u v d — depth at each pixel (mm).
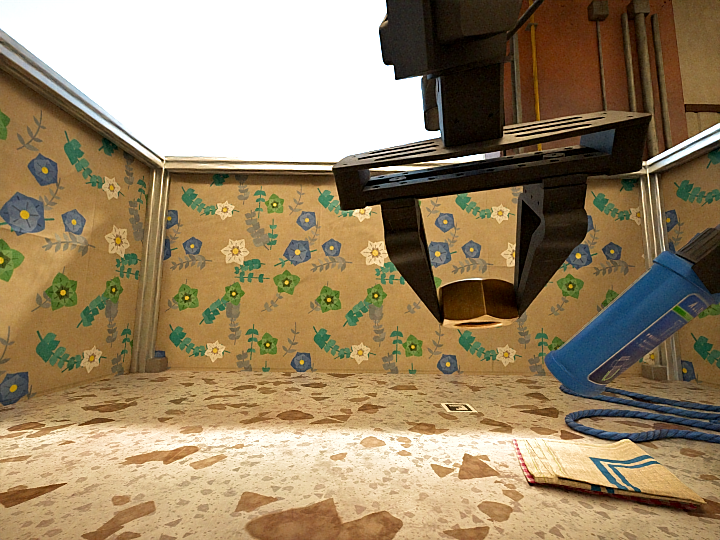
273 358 925
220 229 973
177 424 496
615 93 2090
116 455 390
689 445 443
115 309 829
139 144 866
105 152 791
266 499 304
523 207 200
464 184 167
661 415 539
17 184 592
